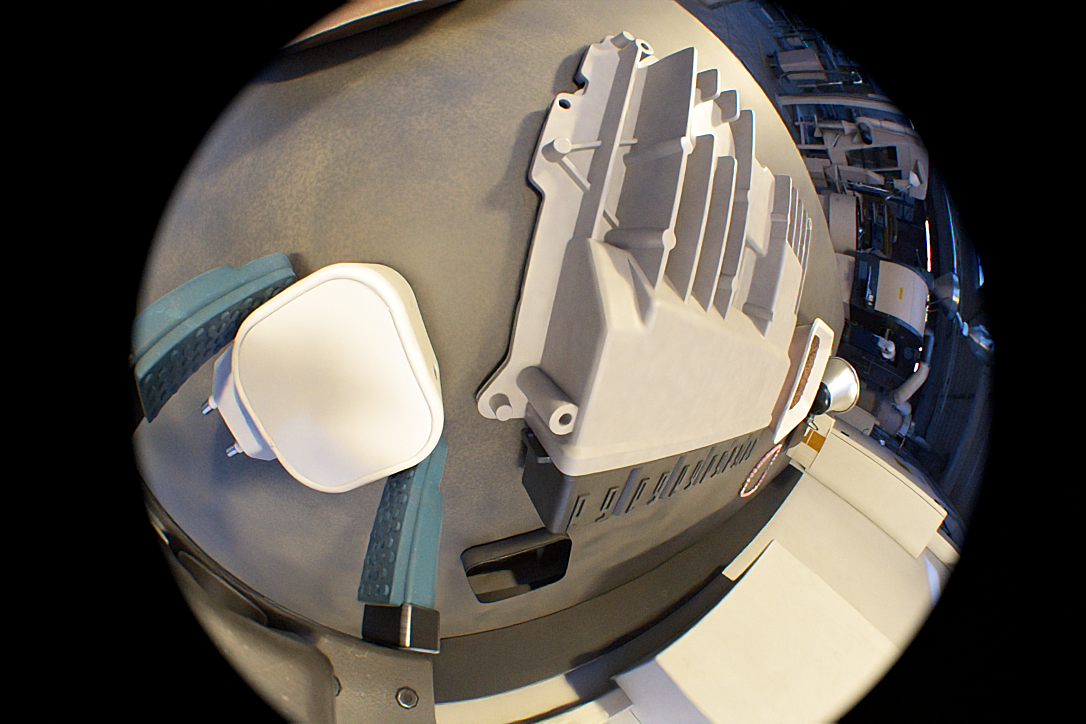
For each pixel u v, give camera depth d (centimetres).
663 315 7.0
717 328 8.6
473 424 10.3
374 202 5.6
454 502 11.5
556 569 16.2
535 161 6.6
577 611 25.3
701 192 6.7
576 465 7.6
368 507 9.4
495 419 10.7
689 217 7.3
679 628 24.5
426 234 6.9
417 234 6.7
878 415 185.2
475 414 10.2
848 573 26.2
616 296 6.9
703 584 30.2
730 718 5.7
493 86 5.1
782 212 10.2
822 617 12.5
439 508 6.4
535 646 19.9
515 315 8.9
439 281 7.7
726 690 8.8
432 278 7.5
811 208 18.0
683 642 14.8
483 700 12.9
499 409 8.8
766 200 10.2
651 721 10.3
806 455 51.8
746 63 72.5
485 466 11.4
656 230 6.7
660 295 7.1
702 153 6.3
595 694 15.4
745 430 13.8
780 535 43.1
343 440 5.2
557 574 16.7
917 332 71.4
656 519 23.4
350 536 9.3
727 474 29.4
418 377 5.6
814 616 13.3
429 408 6.1
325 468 5.2
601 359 6.7
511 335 9.2
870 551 29.8
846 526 43.1
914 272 61.6
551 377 8.9
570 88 6.1
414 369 5.5
